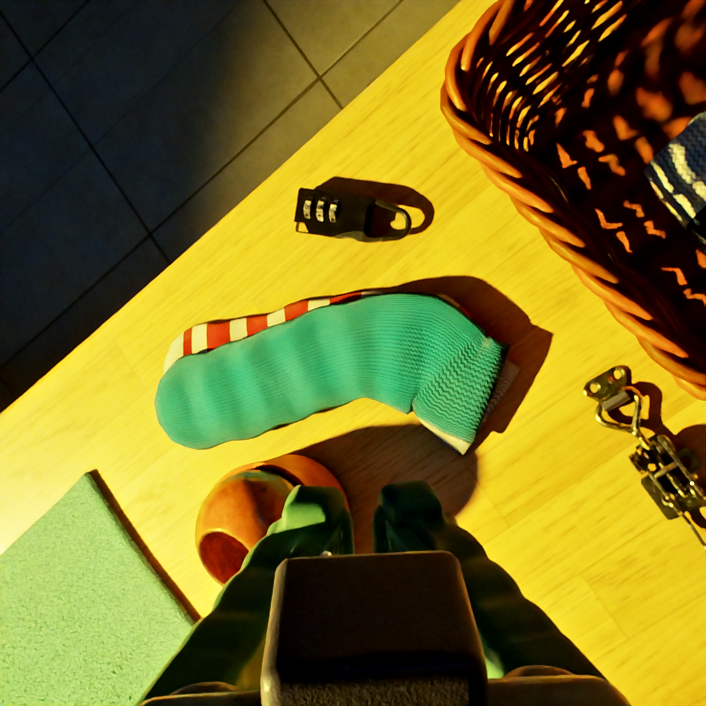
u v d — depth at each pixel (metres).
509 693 0.160
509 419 0.561
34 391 0.678
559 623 0.550
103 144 1.726
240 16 1.634
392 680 0.132
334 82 1.573
